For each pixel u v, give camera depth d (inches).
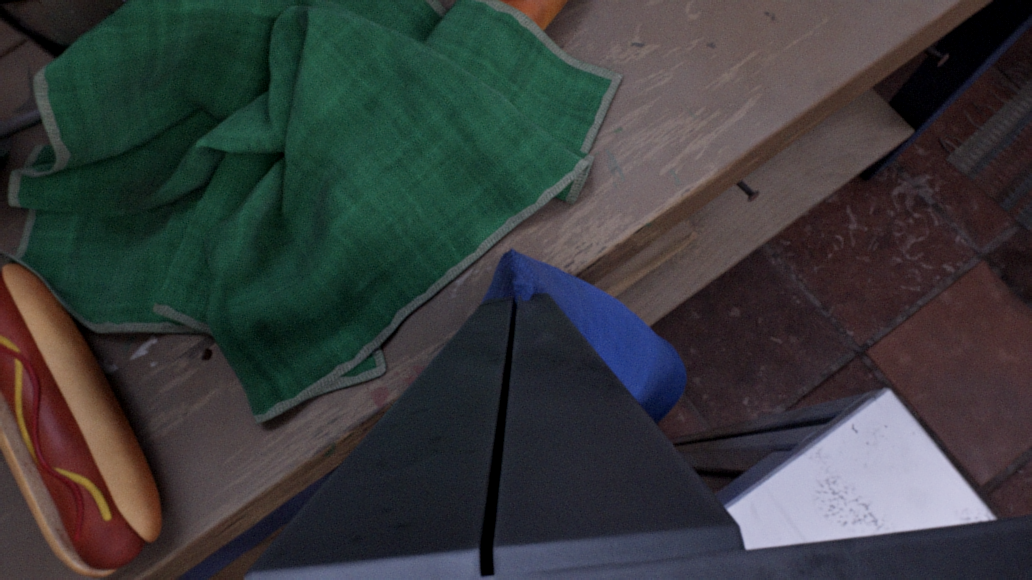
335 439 10.60
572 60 11.89
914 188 46.13
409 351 10.86
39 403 10.00
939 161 46.40
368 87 10.82
